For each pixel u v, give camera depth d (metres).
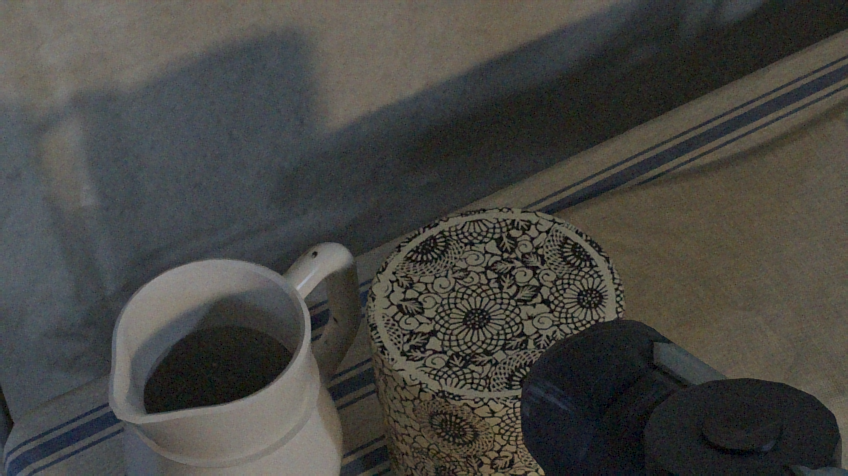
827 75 0.850
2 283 0.864
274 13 0.841
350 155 0.918
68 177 0.844
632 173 0.824
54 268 0.873
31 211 0.846
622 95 0.985
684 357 0.232
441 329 0.679
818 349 0.767
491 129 0.954
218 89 0.853
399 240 0.811
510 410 0.661
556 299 0.682
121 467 0.752
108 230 0.875
